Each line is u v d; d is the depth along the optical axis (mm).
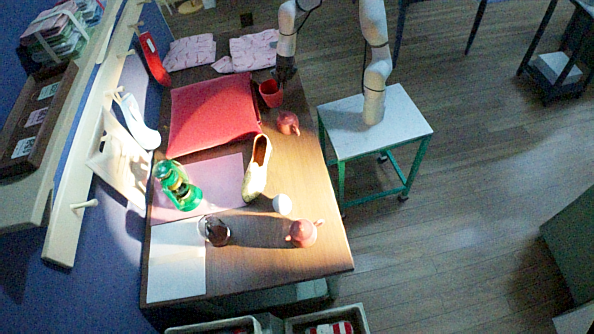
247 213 1065
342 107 1476
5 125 546
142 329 918
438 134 2187
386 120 1392
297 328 1310
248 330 1050
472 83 2431
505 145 2052
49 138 533
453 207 1856
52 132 544
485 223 1765
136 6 1342
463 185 1930
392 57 2741
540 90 2293
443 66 2589
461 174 1977
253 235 1015
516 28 2786
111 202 931
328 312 1225
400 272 1685
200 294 921
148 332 946
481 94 2350
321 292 1499
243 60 1499
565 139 2001
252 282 926
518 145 2035
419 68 2612
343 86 2607
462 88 2413
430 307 1554
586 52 2336
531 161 1948
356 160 2157
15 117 577
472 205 1843
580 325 1146
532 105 2218
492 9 3013
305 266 932
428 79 2521
